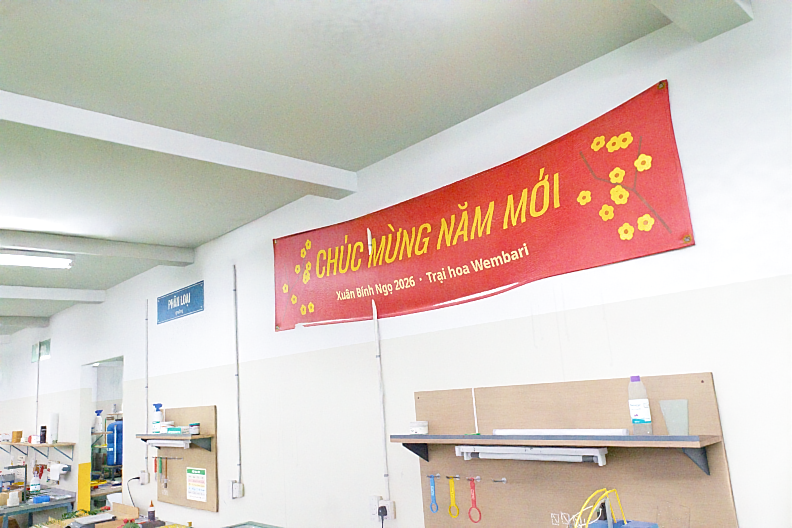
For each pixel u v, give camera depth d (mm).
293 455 3768
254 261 4286
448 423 2851
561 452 2255
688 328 2124
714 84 2124
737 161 2051
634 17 2196
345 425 3429
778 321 1928
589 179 2418
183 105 2587
